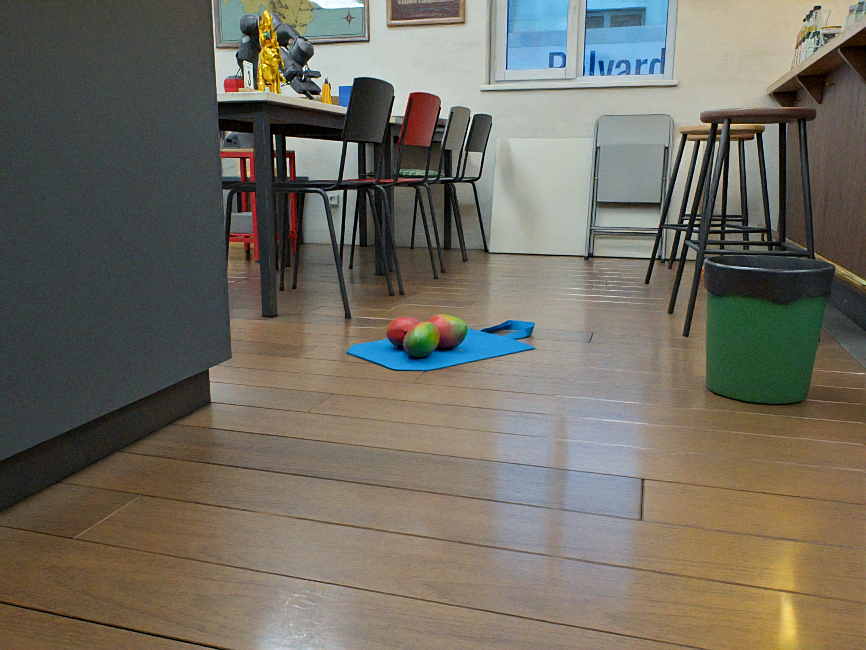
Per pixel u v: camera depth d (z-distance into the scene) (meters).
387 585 0.903
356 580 0.914
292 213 4.211
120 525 1.051
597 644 0.793
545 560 0.963
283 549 0.987
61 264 1.135
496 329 2.309
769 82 4.041
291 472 1.238
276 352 2.043
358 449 1.339
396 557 0.968
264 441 1.377
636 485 1.192
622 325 2.415
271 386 1.724
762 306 1.552
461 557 0.969
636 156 4.135
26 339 1.080
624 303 2.813
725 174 3.190
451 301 2.838
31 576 0.919
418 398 1.639
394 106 4.666
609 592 0.890
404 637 0.803
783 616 0.844
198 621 0.830
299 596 0.879
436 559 0.964
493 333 2.290
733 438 1.402
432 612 0.849
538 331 2.322
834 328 2.381
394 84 4.637
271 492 1.160
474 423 1.479
